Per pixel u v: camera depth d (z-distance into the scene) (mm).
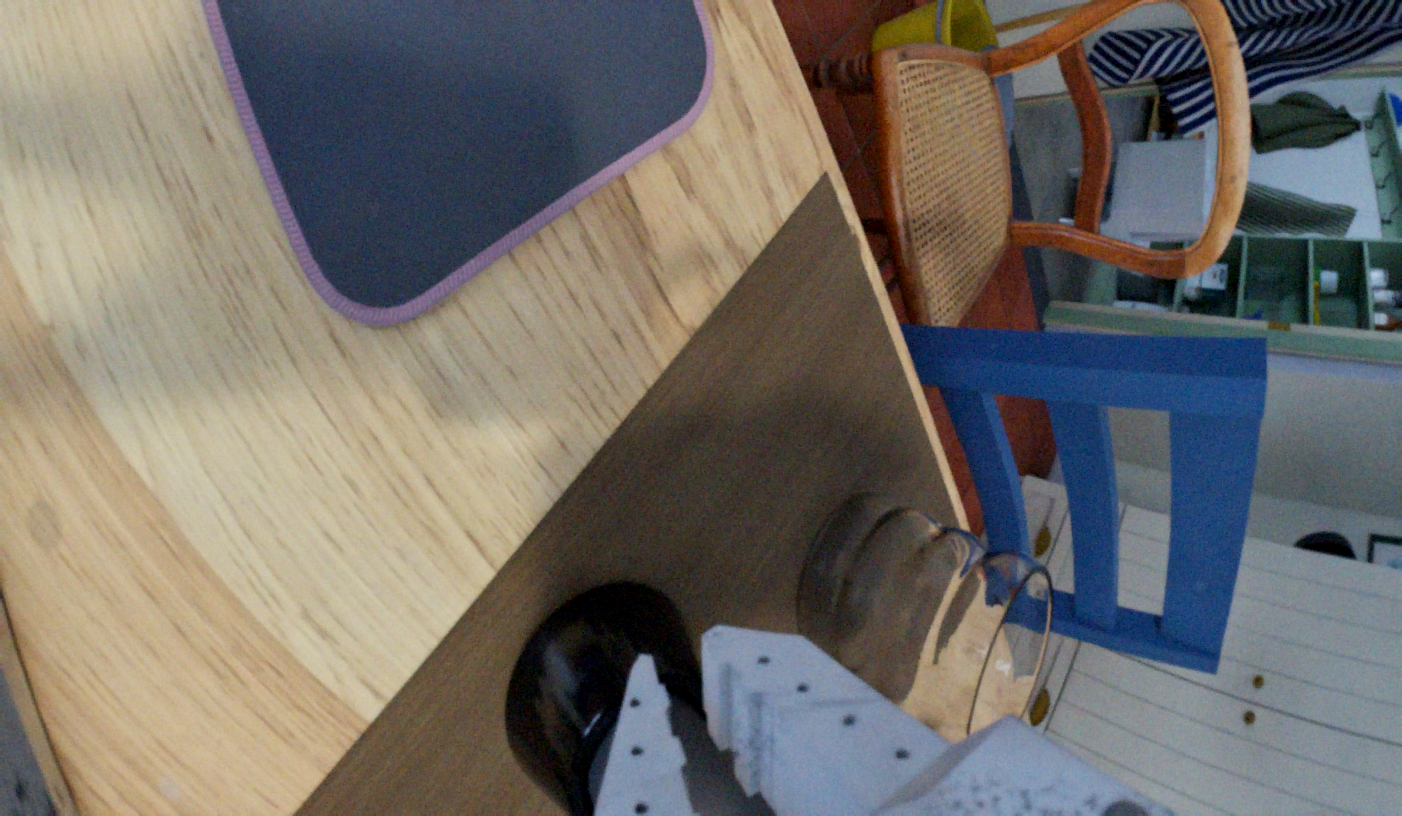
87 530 89
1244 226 2516
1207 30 713
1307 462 1434
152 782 90
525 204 170
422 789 147
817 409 257
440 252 155
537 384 177
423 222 151
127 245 101
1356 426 1222
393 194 146
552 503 180
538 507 177
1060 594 595
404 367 151
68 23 86
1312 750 779
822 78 885
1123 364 370
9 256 77
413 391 153
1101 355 388
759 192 233
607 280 192
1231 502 361
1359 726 715
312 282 132
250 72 119
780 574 246
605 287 191
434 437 157
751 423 232
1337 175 2245
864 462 280
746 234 229
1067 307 2169
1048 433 2317
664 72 200
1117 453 2186
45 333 84
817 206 253
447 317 159
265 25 121
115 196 98
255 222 124
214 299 117
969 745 55
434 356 157
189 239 113
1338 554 1086
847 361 269
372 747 138
